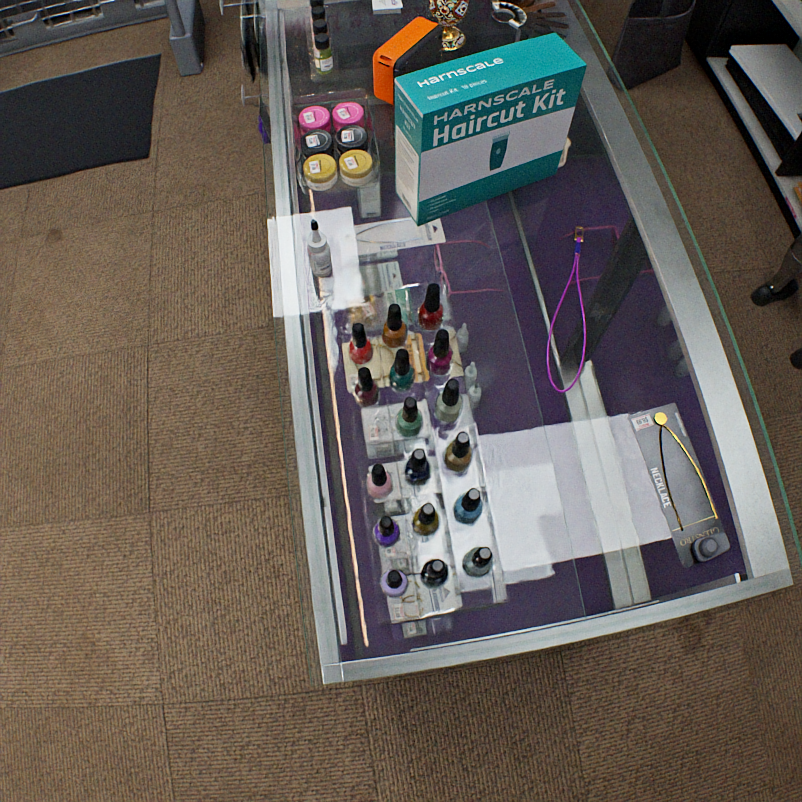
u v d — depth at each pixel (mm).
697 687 1493
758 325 1903
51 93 2319
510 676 1521
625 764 1425
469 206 927
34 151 2191
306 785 1415
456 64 751
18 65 2418
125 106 2266
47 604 1573
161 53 2392
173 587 1602
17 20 2318
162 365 1847
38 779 1389
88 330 1893
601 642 1549
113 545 1642
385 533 682
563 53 764
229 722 1472
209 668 1524
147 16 2480
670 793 1389
